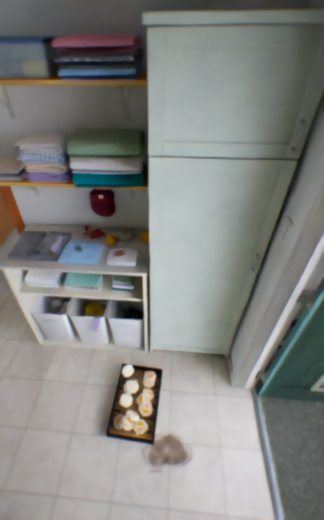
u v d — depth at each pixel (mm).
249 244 1339
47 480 1549
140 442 1673
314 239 1040
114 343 2169
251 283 1506
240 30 811
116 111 1402
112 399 1870
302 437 1691
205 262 1442
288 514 1433
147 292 1748
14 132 1517
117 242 1750
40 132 1505
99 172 1331
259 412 1797
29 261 1624
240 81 900
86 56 1026
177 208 1240
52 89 1360
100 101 1377
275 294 1264
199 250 1392
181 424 1752
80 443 1681
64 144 1338
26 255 1624
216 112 967
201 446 1662
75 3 1140
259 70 877
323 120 928
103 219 1856
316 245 1048
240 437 1695
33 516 1438
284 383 1728
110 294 1764
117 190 1701
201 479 1544
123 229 1796
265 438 1688
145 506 1462
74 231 1844
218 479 1544
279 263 1199
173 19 797
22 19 1190
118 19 1162
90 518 1430
